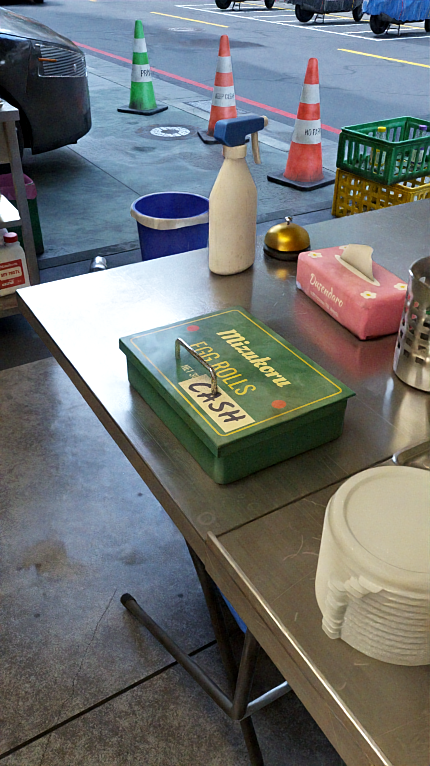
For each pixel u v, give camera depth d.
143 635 1.377
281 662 0.513
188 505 0.622
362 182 3.259
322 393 0.674
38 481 1.762
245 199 0.989
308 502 0.627
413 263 0.761
